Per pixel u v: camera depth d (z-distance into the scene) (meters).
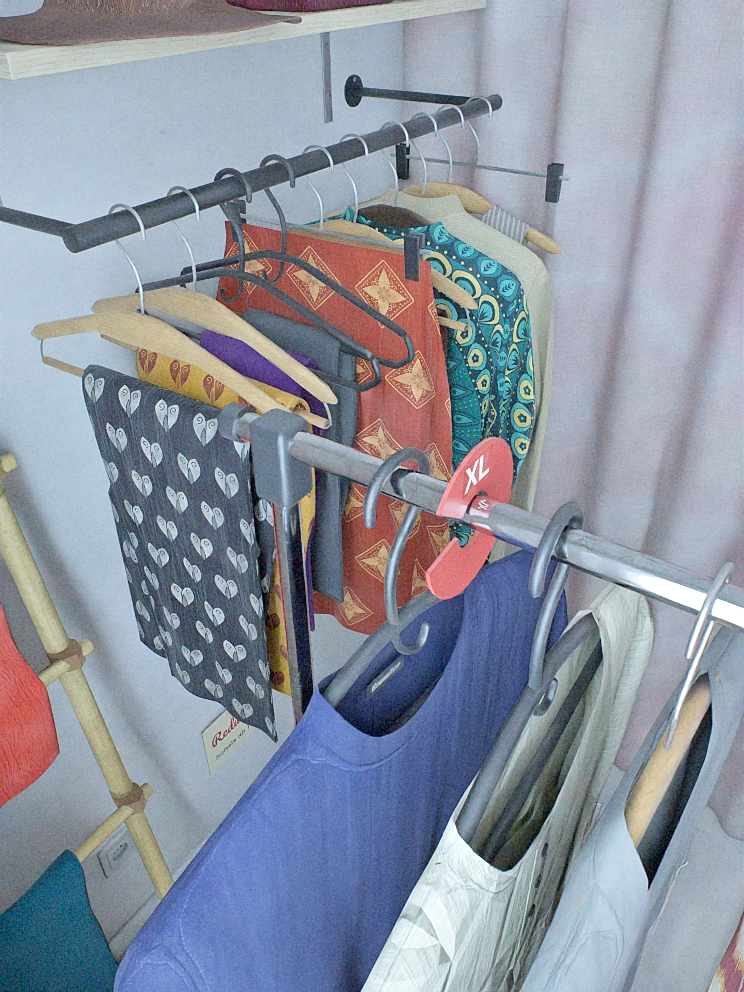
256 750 1.993
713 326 1.398
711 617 0.353
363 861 0.560
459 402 1.300
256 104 1.305
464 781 0.684
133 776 1.610
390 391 1.147
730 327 1.364
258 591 0.983
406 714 0.568
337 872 0.529
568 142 1.362
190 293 0.931
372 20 1.081
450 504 0.387
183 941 0.410
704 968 1.714
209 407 0.896
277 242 1.136
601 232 1.454
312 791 0.460
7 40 0.783
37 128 1.012
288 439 0.463
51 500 1.218
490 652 0.612
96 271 1.153
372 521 0.427
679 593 0.357
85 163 1.084
